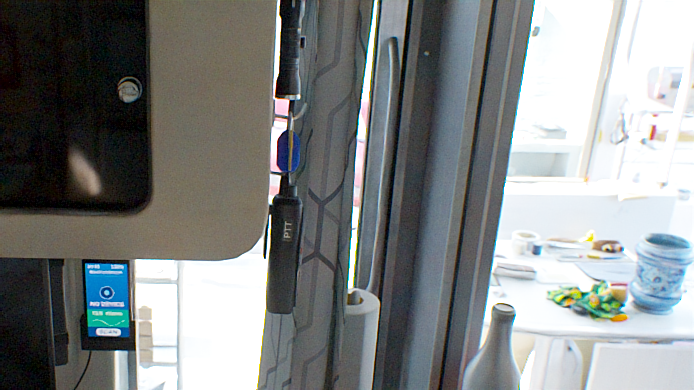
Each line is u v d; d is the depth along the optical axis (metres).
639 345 2.437
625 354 2.431
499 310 1.121
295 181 0.999
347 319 1.091
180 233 0.795
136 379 1.474
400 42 1.241
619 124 4.292
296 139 0.810
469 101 1.095
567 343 3.151
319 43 0.906
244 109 0.748
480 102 1.094
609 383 2.470
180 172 0.772
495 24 1.056
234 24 0.719
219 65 0.733
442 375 1.255
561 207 3.558
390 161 1.253
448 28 1.193
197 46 0.727
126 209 0.801
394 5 1.220
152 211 0.787
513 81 1.082
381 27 1.233
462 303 1.207
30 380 1.061
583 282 2.791
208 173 0.772
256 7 0.713
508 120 1.102
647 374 2.455
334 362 1.075
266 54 0.729
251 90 0.741
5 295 1.006
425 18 1.227
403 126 1.290
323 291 1.019
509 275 2.803
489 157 1.122
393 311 1.414
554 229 3.597
